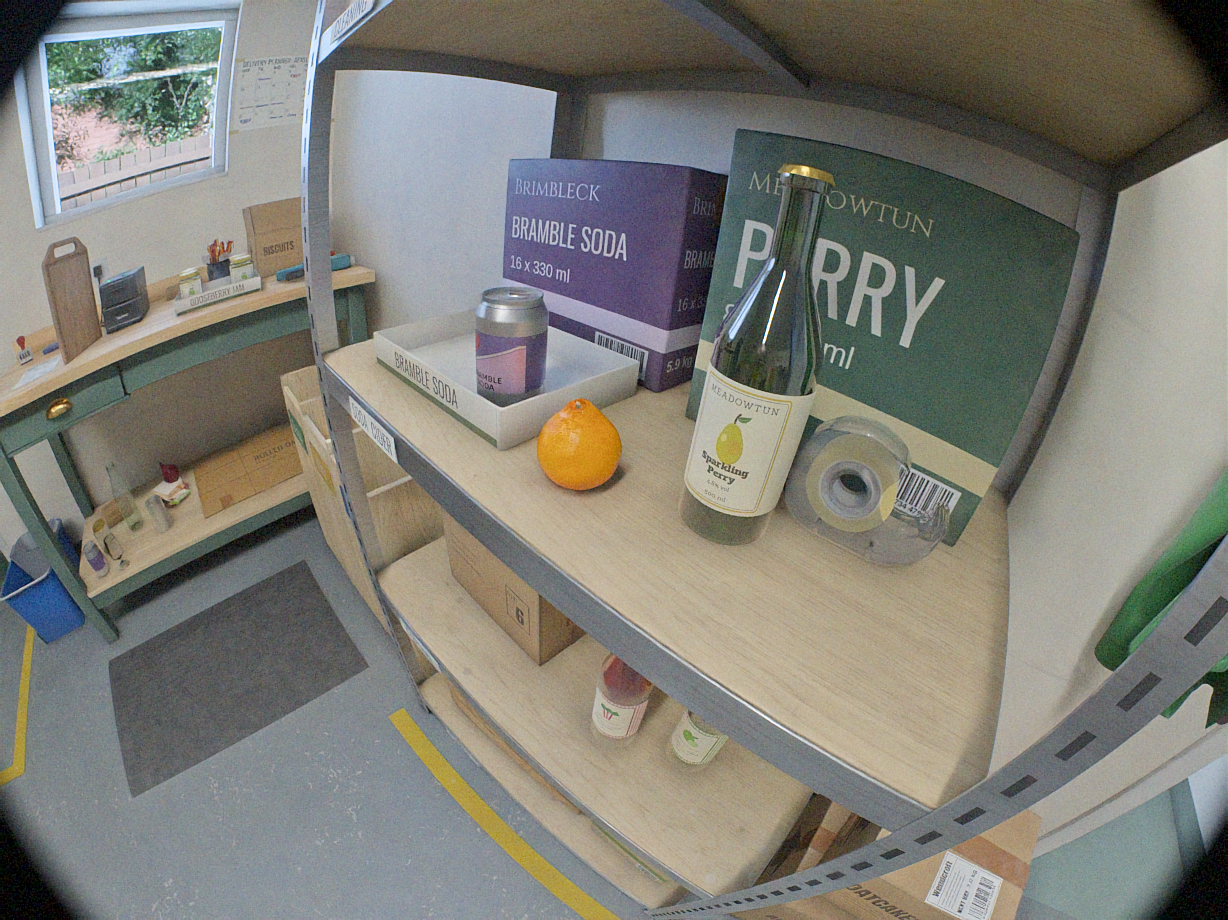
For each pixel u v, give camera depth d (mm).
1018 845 355
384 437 417
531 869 730
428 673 1071
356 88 1091
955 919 287
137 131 3306
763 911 543
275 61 924
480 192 871
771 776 534
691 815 484
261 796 689
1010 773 117
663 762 551
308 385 1179
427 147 938
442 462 368
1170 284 207
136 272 767
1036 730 446
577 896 685
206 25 673
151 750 625
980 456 299
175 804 548
